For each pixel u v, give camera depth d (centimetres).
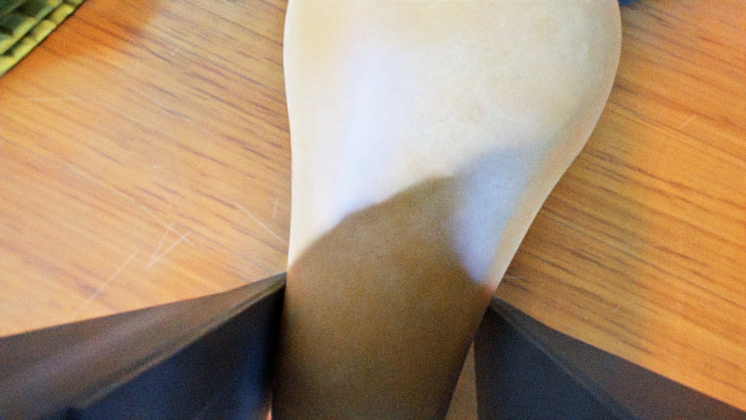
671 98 14.7
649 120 14.3
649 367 11.4
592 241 12.5
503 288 11.8
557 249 12.4
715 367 11.6
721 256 12.8
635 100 14.5
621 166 13.5
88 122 12.3
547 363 6.4
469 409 10.6
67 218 11.3
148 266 11.1
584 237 12.6
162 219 11.6
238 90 13.2
